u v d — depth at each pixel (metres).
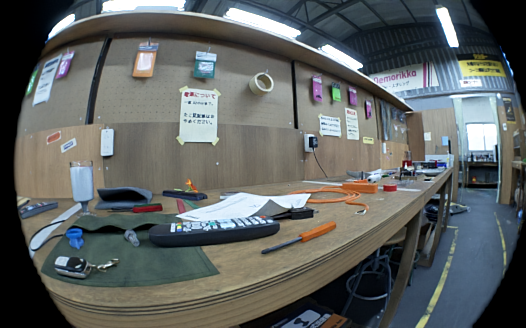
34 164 0.285
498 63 0.957
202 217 0.367
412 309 0.686
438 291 0.723
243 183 0.838
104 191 0.371
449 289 0.675
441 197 1.047
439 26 2.150
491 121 2.729
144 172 0.612
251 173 0.859
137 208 0.370
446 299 0.601
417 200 0.436
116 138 0.546
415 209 0.430
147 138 0.616
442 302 0.599
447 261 1.006
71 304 0.051
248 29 0.711
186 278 0.154
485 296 0.279
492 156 2.752
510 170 1.282
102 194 0.376
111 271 0.131
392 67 3.511
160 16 0.504
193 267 0.177
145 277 0.140
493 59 1.087
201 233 0.231
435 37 2.209
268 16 3.463
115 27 0.448
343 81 1.247
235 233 0.250
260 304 0.161
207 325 0.130
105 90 0.501
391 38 3.320
